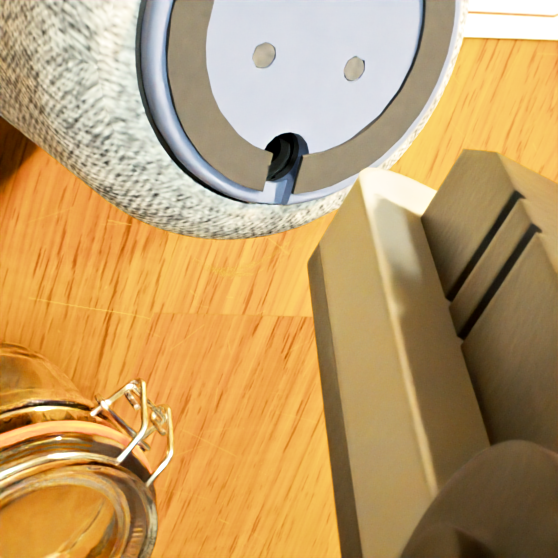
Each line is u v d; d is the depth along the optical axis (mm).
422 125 269
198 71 226
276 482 504
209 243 422
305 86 241
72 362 419
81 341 416
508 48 444
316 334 74
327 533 539
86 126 231
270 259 439
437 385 59
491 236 68
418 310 66
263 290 445
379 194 78
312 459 507
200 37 224
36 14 225
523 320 59
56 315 405
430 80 256
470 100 448
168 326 432
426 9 248
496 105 456
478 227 69
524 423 55
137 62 224
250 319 450
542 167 486
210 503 490
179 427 460
